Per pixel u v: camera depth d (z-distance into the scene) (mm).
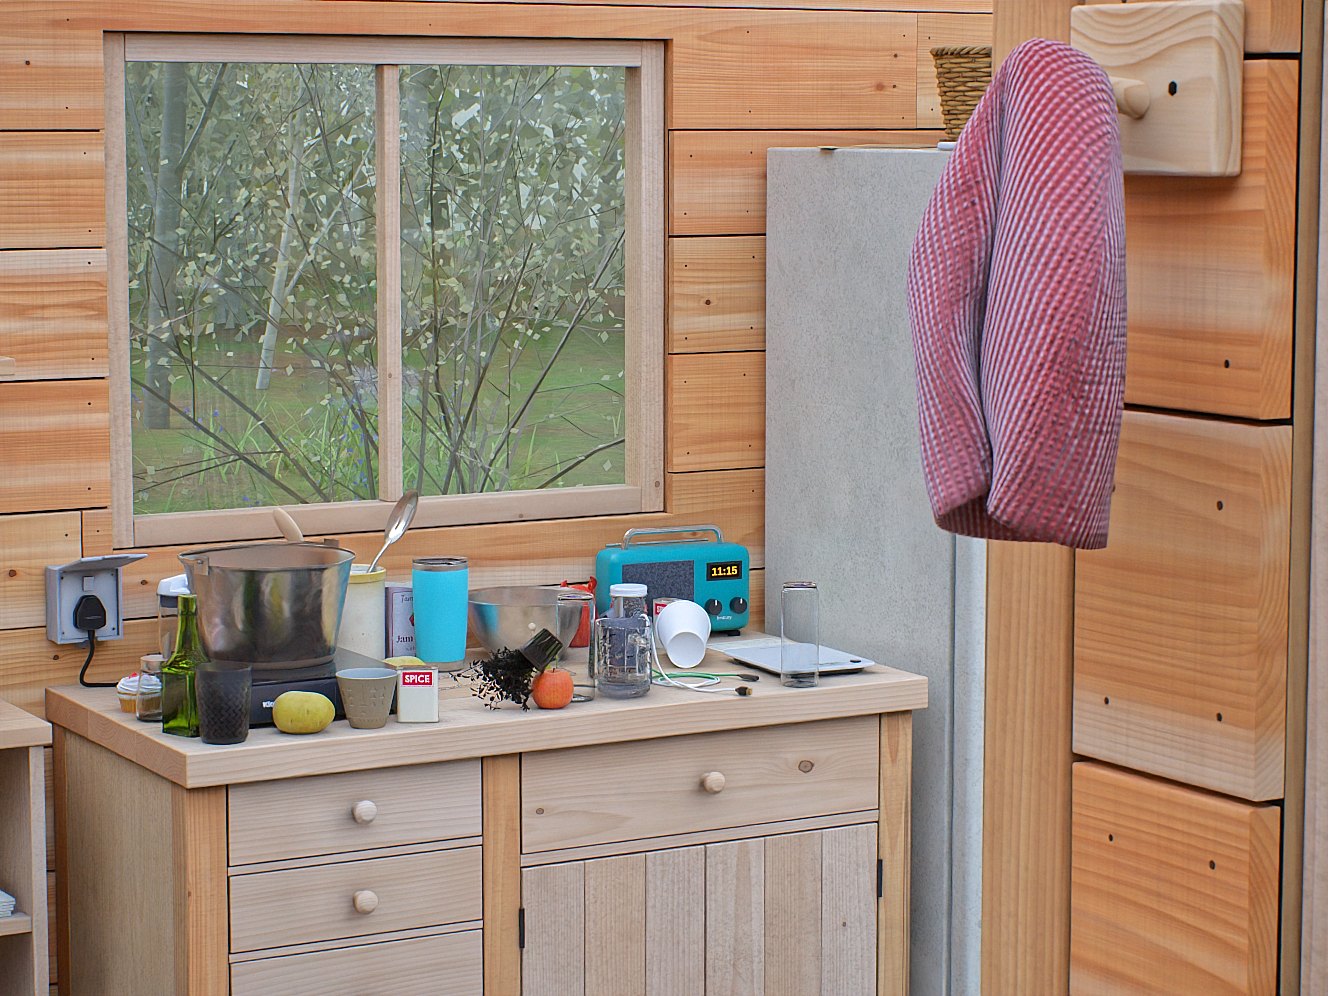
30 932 4624
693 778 4811
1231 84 1440
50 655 4887
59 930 4917
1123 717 1552
